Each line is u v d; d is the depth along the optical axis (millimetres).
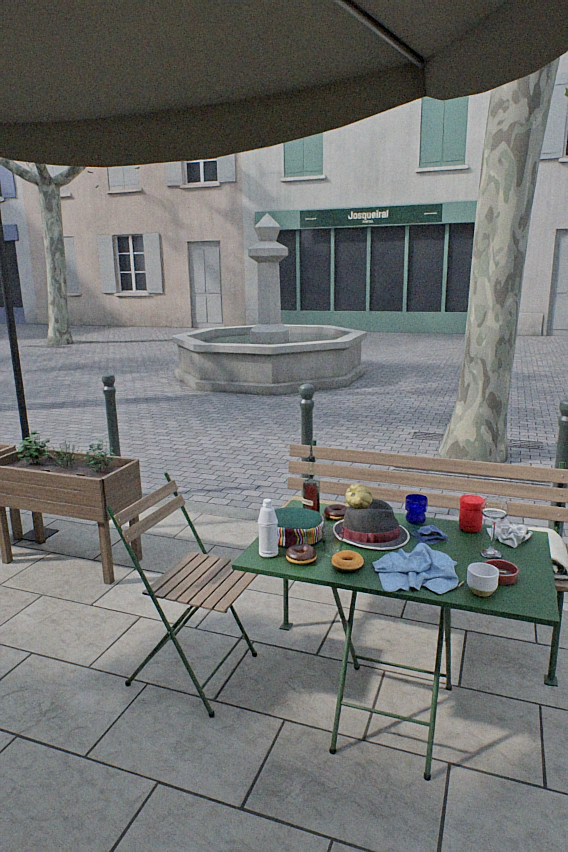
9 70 1391
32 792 1970
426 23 1069
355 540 2123
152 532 3876
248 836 1805
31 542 3768
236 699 2375
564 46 753
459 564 1959
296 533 2067
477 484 2743
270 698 2377
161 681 2485
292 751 2117
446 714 2276
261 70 1298
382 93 1307
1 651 2699
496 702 2333
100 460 3296
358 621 2876
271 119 1387
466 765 2045
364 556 2024
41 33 1240
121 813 1887
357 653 2641
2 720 2287
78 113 1527
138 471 3365
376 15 1139
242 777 2012
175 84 1359
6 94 1503
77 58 1306
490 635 2752
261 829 1826
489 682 2444
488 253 4661
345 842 1782
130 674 2531
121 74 1342
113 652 2679
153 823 1853
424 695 2378
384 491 2895
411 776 2003
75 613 2983
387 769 2033
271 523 1993
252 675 2512
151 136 1484
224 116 1420
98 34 1222
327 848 1764
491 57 951
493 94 4444
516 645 2675
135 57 1282
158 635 2795
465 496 2210
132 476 3313
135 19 1172
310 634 2782
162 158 1484
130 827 1842
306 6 1131
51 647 2720
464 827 1821
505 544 2091
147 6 1137
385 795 1934
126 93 1410
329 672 2521
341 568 1909
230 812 1885
